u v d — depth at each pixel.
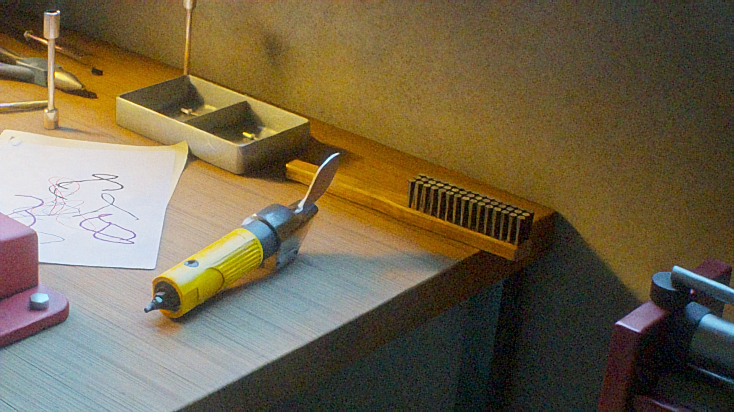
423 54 1.592
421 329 1.713
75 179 1.530
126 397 1.157
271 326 1.273
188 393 1.167
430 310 1.392
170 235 1.426
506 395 1.651
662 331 1.097
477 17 1.527
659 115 1.408
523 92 1.514
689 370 1.116
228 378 1.191
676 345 1.102
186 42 1.755
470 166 1.592
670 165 1.415
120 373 1.190
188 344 1.238
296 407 1.905
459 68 1.564
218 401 1.183
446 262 1.402
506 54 1.515
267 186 1.544
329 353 1.283
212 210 1.483
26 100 1.739
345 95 1.689
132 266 1.359
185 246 1.406
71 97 1.755
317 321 1.285
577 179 1.499
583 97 1.464
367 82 1.660
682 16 1.357
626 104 1.431
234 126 1.683
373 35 1.633
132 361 1.208
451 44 1.561
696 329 1.089
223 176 1.562
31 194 1.491
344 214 1.490
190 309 1.270
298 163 1.563
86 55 1.897
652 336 1.084
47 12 1.610
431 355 1.714
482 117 1.562
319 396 1.868
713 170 1.383
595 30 1.431
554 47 1.471
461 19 1.542
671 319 1.103
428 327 1.704
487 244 1.422
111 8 1.929
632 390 1.091
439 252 1.421
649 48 1.393
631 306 1.496
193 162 1.592
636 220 1.462
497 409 1.627
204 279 1.274
